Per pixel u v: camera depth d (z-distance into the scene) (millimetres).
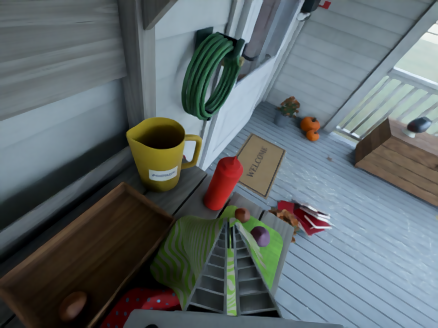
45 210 359
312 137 2234
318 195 1746
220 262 130
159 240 372
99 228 399
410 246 1577
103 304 323
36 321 285
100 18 308
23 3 227
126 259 373
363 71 1970
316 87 2283
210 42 592
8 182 364
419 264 1483
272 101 2666
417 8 1561
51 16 255
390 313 1210
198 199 495
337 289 1242
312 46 2067
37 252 324
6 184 363
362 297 1240
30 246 359
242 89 1270
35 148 377
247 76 1235
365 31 1792
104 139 514
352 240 1505
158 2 293
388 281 1345
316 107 2406
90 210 389
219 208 480
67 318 284
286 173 1850
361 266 1378
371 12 1705
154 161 385
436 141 1849
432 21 1545
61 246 365
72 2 266
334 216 1625
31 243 362
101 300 326
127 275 356
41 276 331
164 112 708
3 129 312
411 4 1566
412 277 1401
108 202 431
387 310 1218
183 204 478
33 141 368
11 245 336
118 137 568
